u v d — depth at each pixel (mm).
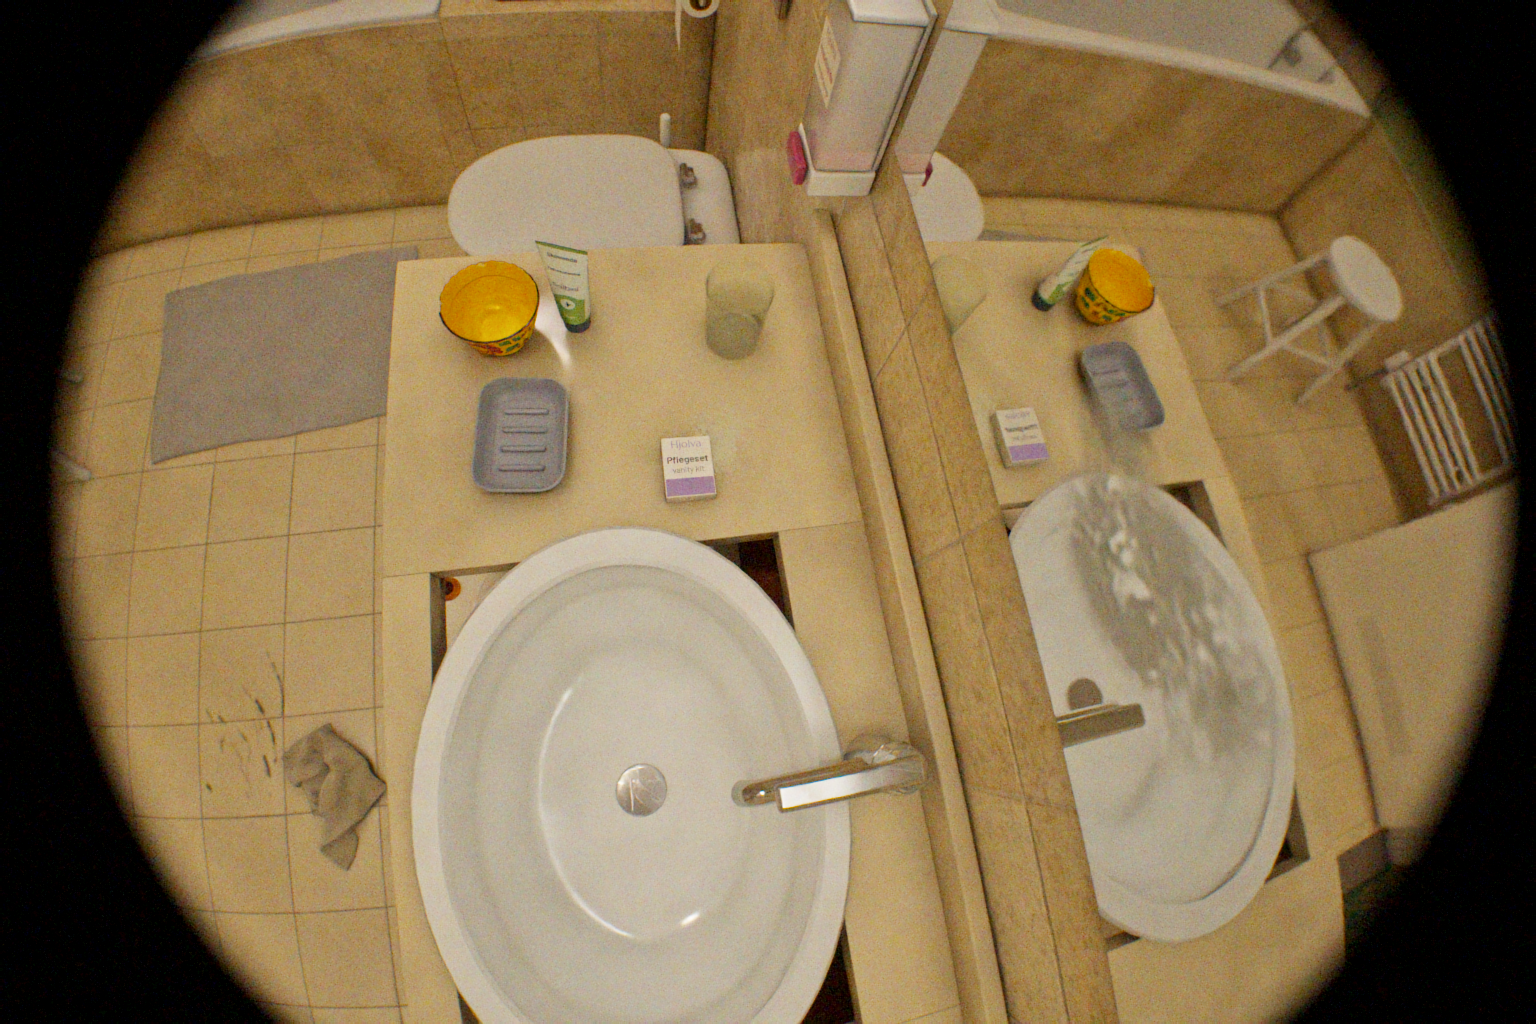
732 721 701
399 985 1097
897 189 557
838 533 669
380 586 1344
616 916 622
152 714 1161
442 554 594
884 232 597
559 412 652
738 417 694
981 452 469
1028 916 455
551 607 635
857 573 658
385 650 557
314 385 1458
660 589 673
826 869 554
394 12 1183
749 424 693
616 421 668
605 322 704
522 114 1476
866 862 568
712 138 1540
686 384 696
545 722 670
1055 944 420
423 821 511
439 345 663
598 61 1384
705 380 702
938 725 561
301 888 1121
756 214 1137
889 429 636
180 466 1340
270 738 1202
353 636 1300
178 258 1503
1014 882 474
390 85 1317
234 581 1287
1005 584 455
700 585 636
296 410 1431
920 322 544
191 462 1348
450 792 537
